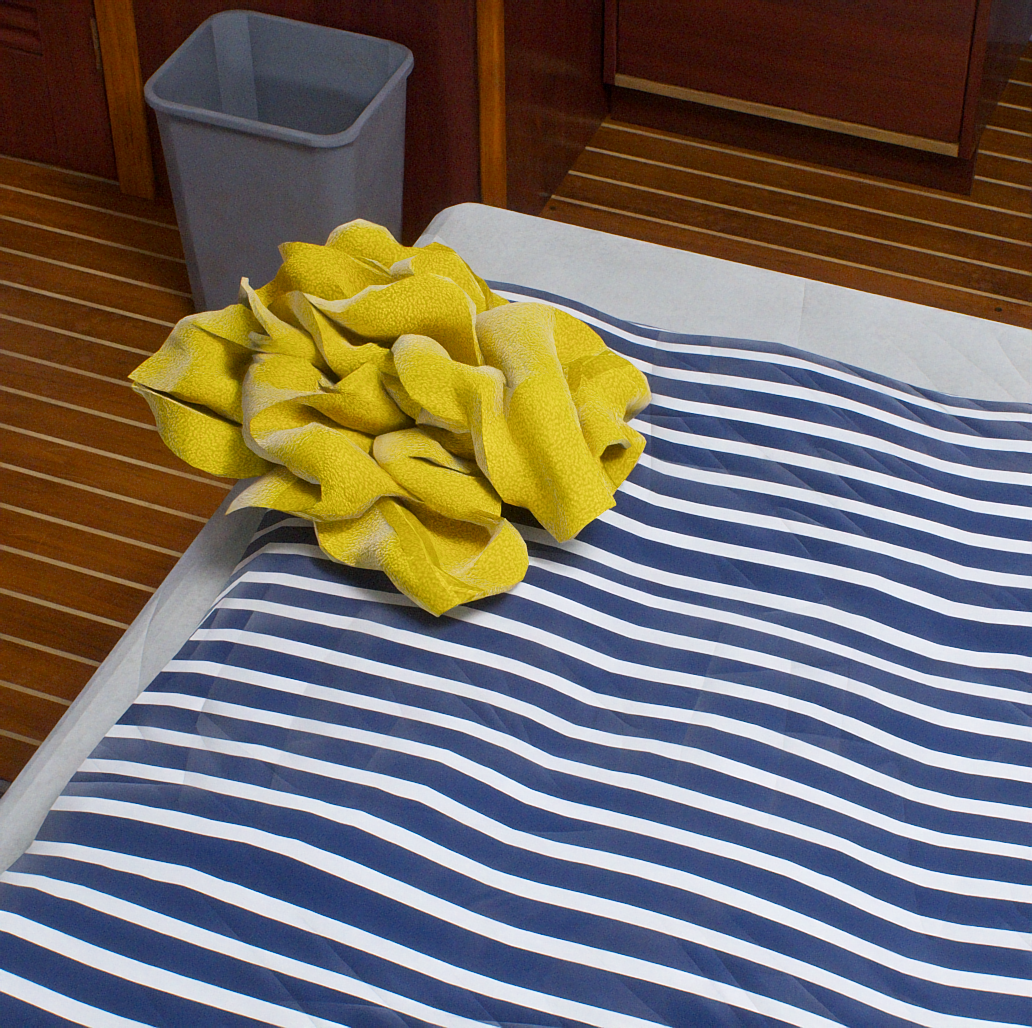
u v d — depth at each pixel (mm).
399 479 1507
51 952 1277
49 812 1360
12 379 2746
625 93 3084
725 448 1616
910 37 2851
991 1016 1284
